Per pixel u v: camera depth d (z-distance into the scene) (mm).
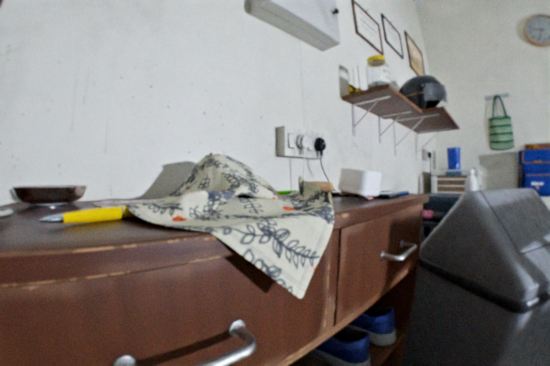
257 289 208
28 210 217
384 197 437
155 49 442
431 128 1340
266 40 637
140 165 433
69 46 333
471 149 1672
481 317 383
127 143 416
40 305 101
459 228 490
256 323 206
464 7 1556
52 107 325
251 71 604
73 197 267
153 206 224
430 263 581
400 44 1394
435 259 566
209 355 173
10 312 89
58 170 336
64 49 328
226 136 558
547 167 1105
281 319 227
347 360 414
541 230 388
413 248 396
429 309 560
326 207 268
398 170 1248
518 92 1325
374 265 361
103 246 120
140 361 137
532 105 1248
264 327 212
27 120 298
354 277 319
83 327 116
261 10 578
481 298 395
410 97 1092
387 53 1231
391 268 412
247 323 200
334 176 834
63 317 109
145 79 433
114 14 379
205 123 523
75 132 354
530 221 407
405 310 542
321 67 800
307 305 253
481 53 1520
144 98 434
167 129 467
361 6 1059
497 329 335
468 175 1179
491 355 329
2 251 84
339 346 429
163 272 154
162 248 142
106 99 387
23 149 296
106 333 125
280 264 189
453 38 1694
